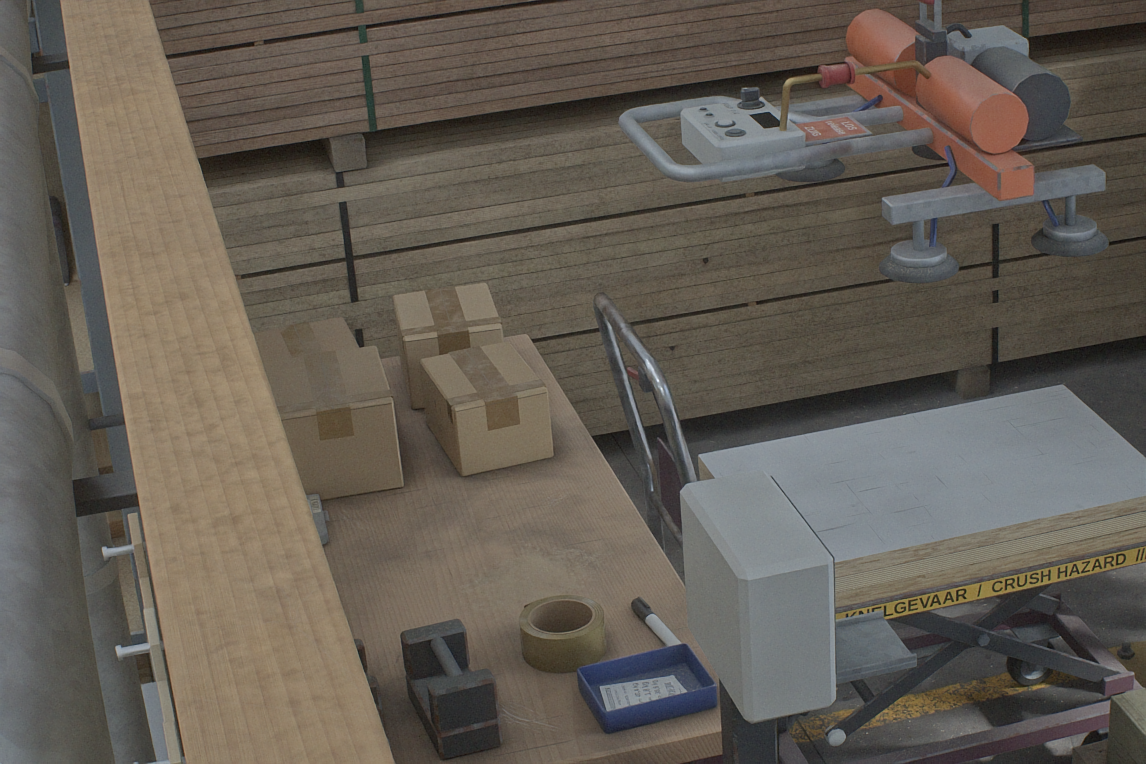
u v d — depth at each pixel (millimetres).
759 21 4763
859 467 3704
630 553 2882
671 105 3435
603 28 4677
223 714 527
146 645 1749
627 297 4933
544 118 4879
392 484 3090
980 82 3183
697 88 5000
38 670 716
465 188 4729
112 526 3051
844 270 5045
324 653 550
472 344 3298
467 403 3080
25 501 774
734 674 2225
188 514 624
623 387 3643
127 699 2168
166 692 1730
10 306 942
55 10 2431
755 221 4939
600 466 3115
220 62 4494
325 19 4513
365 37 4551
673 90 4999
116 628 2138
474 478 3109
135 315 763
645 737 2493
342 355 3188
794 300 5045
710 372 5060
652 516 3758
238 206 4613
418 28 4574
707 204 4888
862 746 3972
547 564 2872
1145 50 5059
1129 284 5256
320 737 516
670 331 4996
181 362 723
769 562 2154
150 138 946
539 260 4843
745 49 4782
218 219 4613
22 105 1265
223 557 599
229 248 4648
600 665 2586
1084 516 3517
